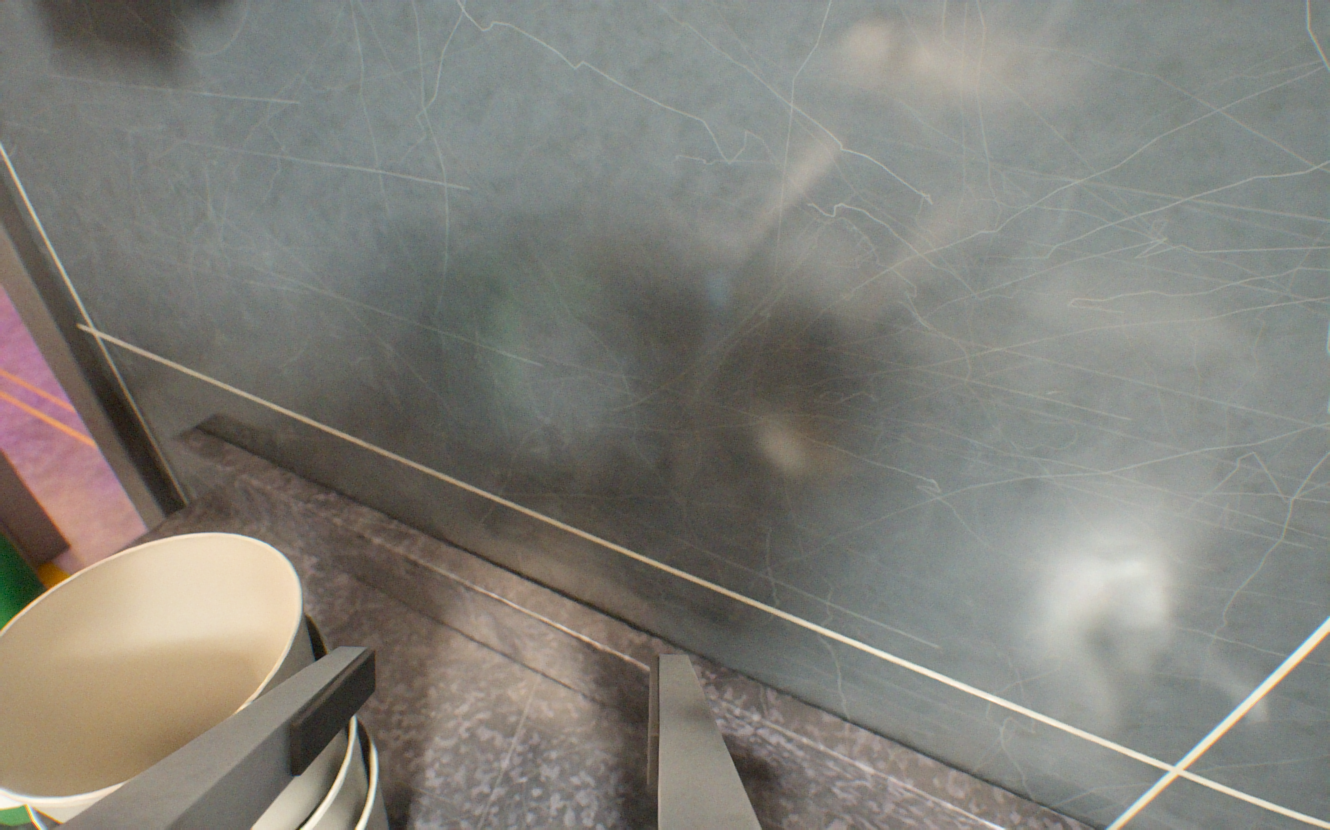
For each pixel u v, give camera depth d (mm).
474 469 300
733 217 180
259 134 246
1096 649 202
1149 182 135
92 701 177
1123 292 147
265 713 116
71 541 1399
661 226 191
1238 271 136
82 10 254
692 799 95
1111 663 202
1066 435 171
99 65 268
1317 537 156
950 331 170
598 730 318
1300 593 164
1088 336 156
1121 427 163
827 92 153
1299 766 191
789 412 206
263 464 390
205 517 419
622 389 233
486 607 329
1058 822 244
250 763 104
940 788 253
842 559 229
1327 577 159
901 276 168
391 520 358
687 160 177
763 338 196
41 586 260
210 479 405
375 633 356
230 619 199
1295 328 136
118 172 303
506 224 216
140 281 349
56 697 167
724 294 194
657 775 116
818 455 210
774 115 161
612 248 203
